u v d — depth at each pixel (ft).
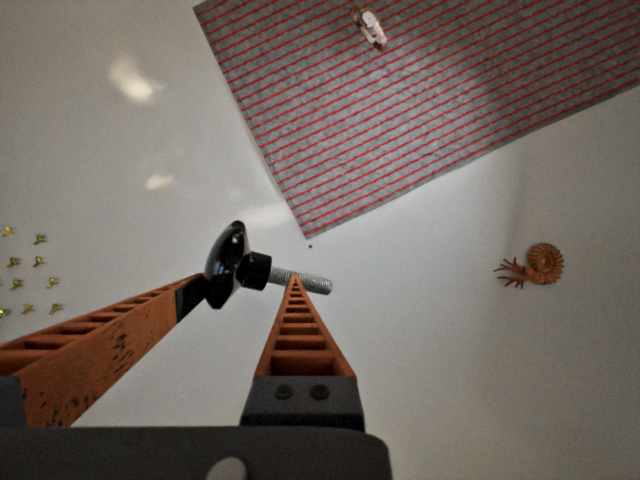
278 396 0.196
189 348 1.595
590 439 1.641
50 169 1.502
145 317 0.377
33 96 1.467
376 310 1.571
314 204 1.502
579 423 1.632
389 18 1.413
